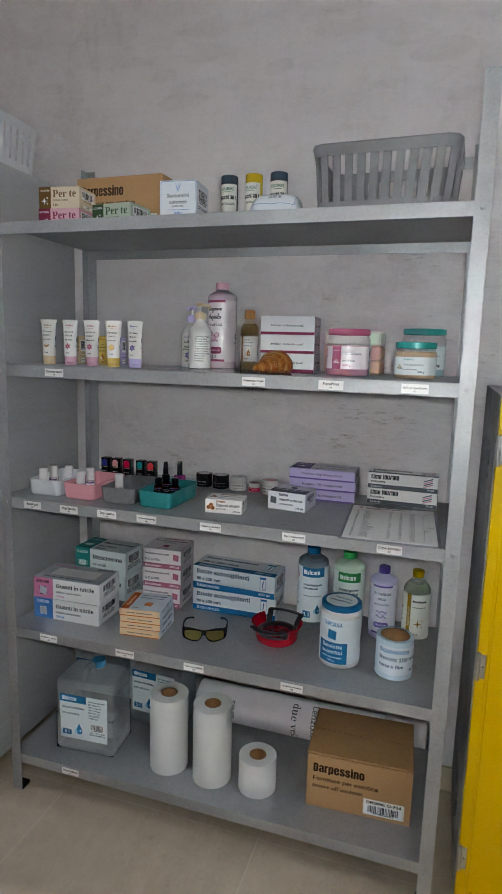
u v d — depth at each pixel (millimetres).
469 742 1325
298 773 1705
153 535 2019
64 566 1824
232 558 1890
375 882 1497
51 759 1734
